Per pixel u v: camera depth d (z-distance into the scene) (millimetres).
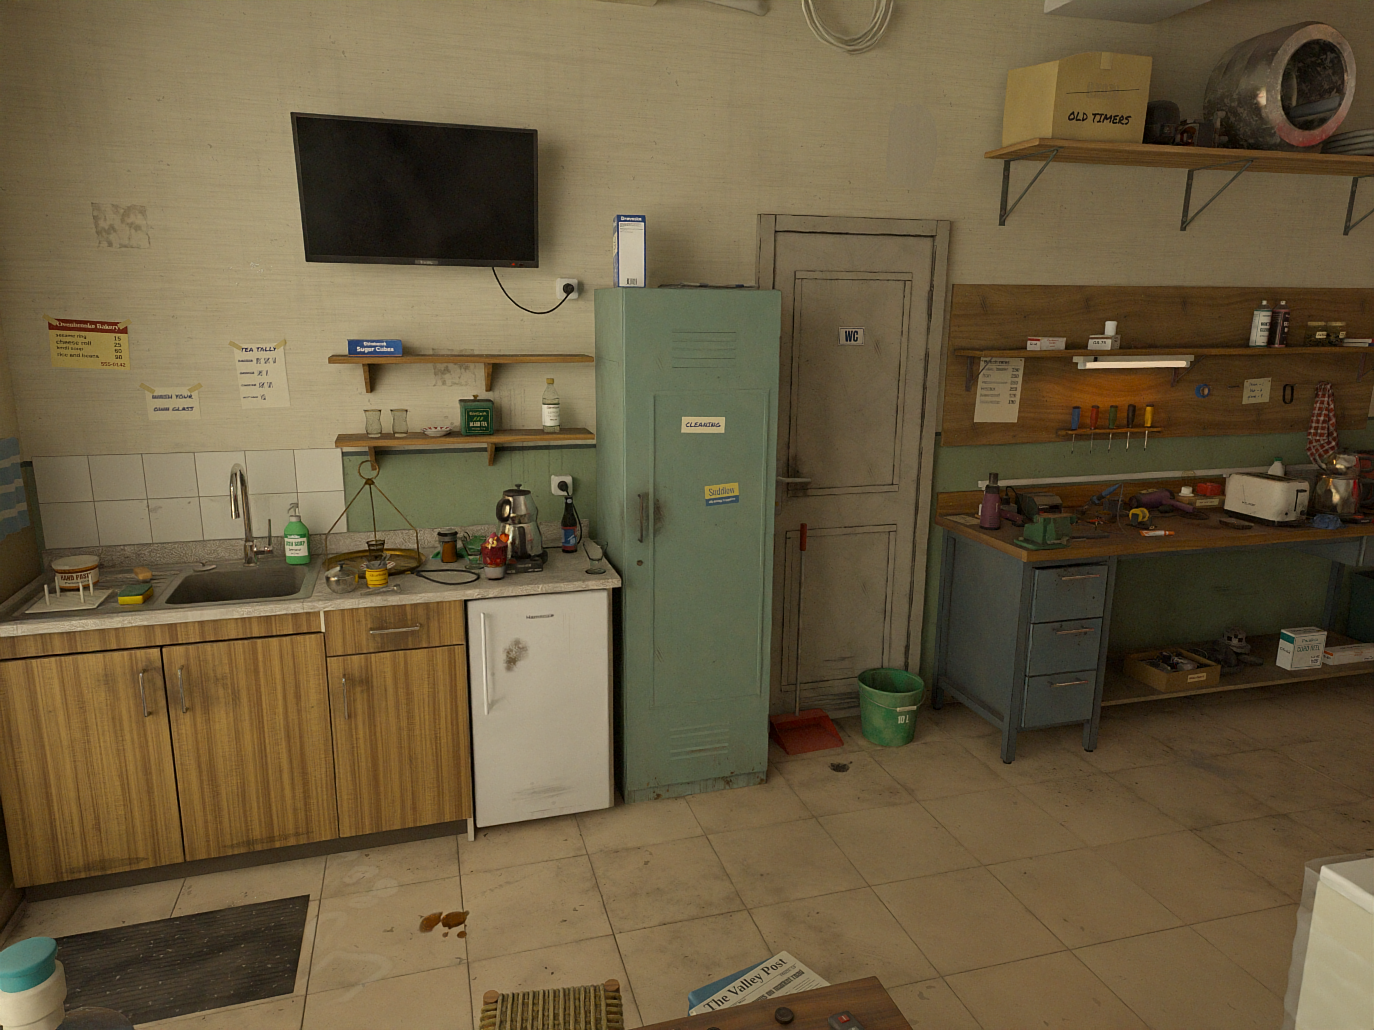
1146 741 3833
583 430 3342
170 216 2912
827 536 3786
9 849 2648
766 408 3105
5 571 2767
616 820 3195
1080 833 3156
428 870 2910
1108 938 2637
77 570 2825
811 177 3477
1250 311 4166
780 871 2918
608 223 3298
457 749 2967
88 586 2867
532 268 3255
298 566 3084
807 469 3695
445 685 2910
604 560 3190
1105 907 2771
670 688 3228
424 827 3064
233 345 3034
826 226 3488
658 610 3152
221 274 2985
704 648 3233
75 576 2827
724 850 3026
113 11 2765
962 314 3756
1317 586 4677
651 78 3236
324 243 2928
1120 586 4321
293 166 2979
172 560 3105
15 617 2567
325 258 2945
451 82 3058
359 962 2509
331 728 2855
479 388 3290
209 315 3000
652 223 3343
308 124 2800
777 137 3408
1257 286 4177
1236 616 4566
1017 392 3909
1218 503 4155
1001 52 3590
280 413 3121
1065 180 3787
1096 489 4134
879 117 3504
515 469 3389
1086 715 3656
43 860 2680
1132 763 3646
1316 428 4335
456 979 2447
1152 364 3899
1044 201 3780
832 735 3835
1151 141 3570
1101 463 4141
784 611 3797
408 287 3152
